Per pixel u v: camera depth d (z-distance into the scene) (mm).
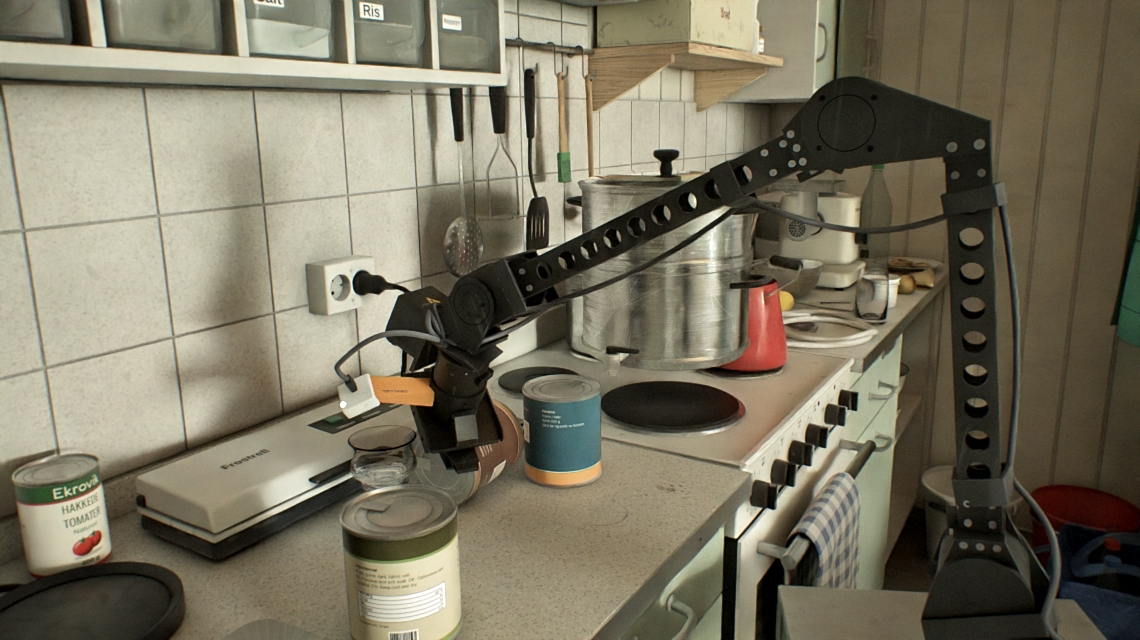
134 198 964
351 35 923
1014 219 2466
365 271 1227
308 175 1174
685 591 1020
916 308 2044
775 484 1146
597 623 762
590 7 1777
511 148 1573
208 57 779
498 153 1541
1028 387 2533
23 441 888
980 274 2543
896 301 2070
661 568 859
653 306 1145
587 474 1048
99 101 919
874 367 1858
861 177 2674
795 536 1258
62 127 889
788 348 1646
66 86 888
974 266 2548
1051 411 2512
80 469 853
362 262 1225
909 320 1976
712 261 1136
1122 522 2393
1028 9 2347
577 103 1754
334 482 991
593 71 1779
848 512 1316
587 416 1032
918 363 2669
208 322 1063
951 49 2468
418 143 1357
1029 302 2487
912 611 905
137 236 972
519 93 1577
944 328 2628
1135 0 2216
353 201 1250
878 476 2037
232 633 714
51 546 828
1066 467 2520
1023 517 2611
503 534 928
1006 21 2381
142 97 960
